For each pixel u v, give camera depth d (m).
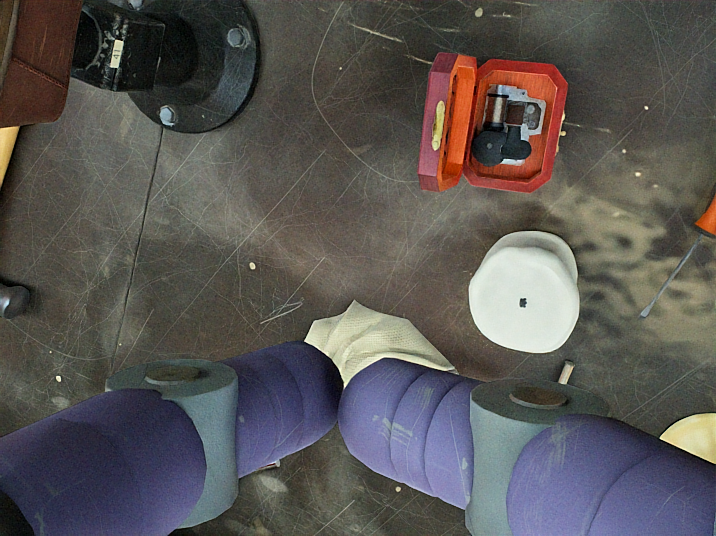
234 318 0.593
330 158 0.532
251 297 0.583
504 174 0.486
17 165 0.609
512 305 0.456
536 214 0.502
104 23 0.407
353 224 0.541
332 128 0.525
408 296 0.545
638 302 0.500
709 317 0.490
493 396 0.097
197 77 0.511
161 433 0.088
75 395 0.661
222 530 0.657
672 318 0.497
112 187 0.590
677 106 0.460
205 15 0.507
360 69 0.508
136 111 0.565
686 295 0.490
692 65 0.452
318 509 0.622
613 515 0.073
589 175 0.485
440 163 0.421
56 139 0.591
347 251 0.549
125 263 0.607
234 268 0.580
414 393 0.104
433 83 0.408
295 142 0.536
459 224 0.519
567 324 0.442
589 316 0.512
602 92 0.469
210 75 0.515
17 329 0.658
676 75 0.455
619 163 0.478
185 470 0.089
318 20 0.506
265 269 0.572
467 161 0.471
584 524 0.076
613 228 0.491
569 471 0.080
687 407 0.511
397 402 0.105
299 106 0.527
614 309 0.506
